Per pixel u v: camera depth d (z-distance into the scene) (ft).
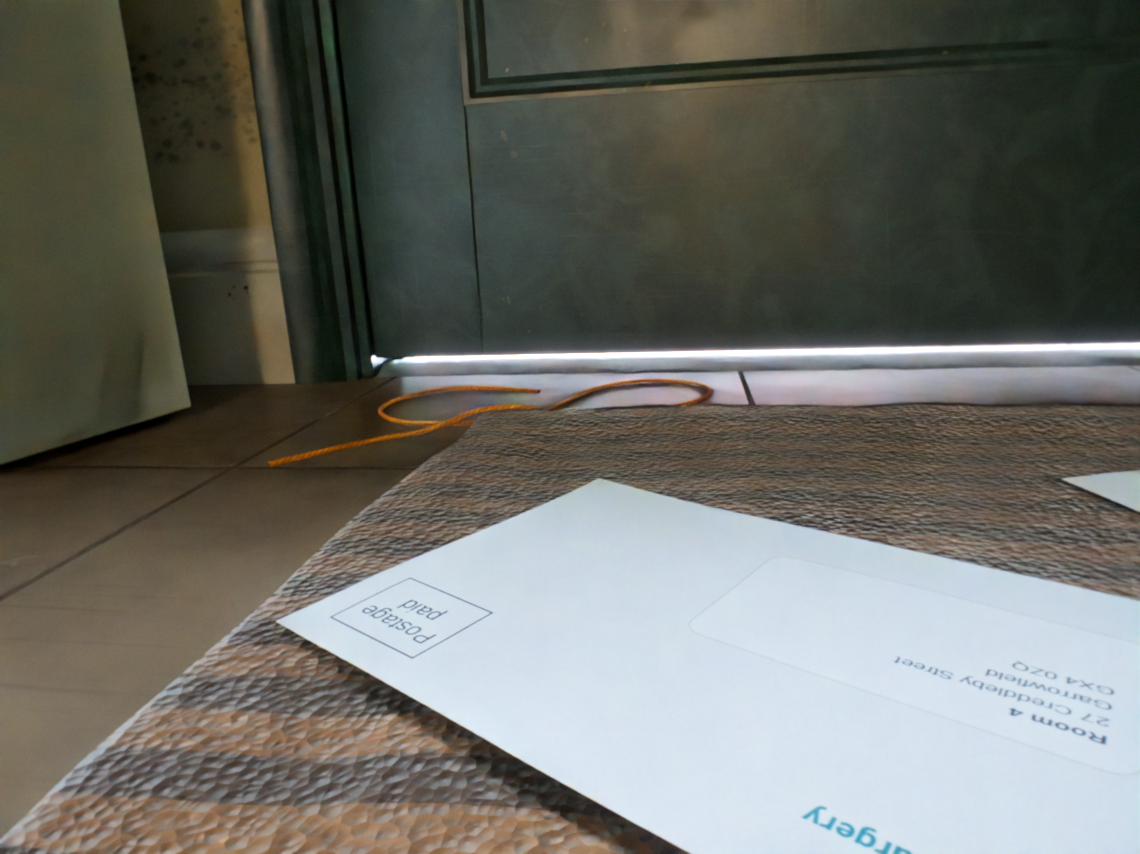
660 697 0.588
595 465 1.217
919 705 0.566
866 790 0.481
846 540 0.881
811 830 0.451
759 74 1.801
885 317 1.909
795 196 1.858
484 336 2.073
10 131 1.335
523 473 1.191
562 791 0.521
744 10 1.776
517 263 2.003
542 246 1.981
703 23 1.797
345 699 0.629
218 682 0.642
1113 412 1.335
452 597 0.761
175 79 1.992
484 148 1.931
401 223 2.016
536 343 2.058
